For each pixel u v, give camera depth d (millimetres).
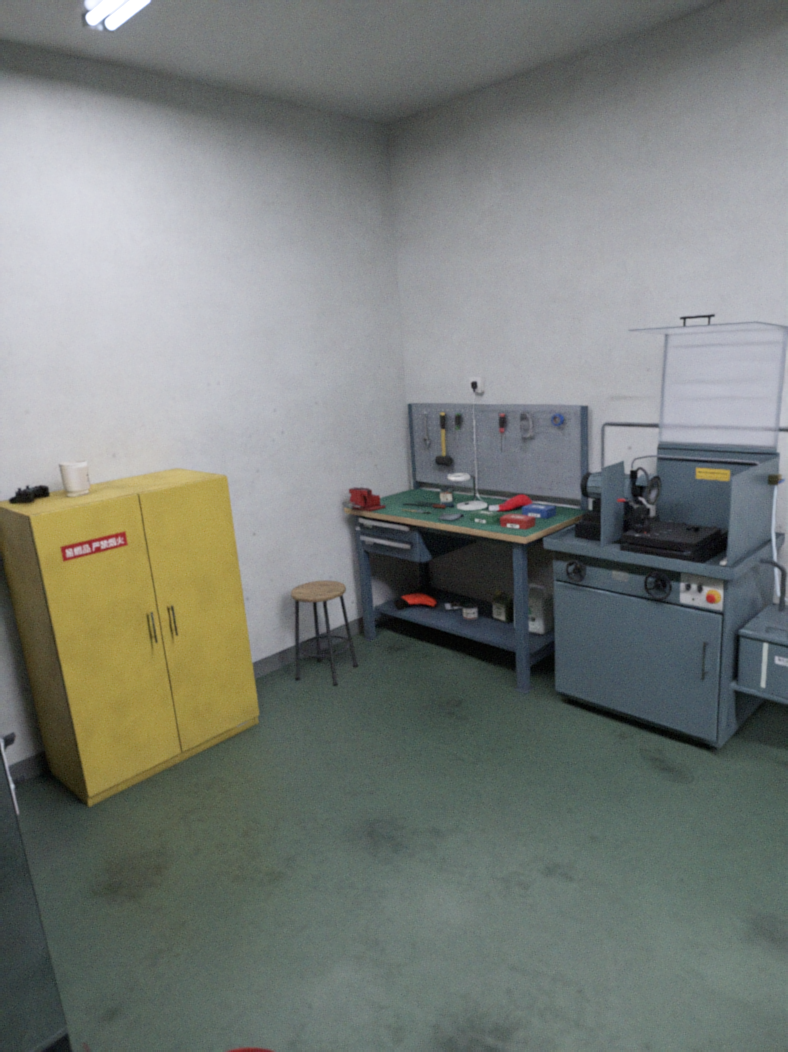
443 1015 1973
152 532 3023
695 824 2648
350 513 4288
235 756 3308
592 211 3491
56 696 2956
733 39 2917
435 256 4208
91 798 3008
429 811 2827
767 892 2313
